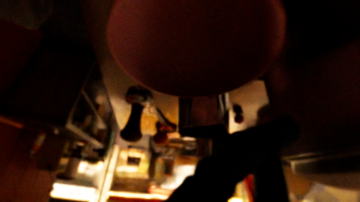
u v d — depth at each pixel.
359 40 0.056
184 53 0.156
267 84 0.121
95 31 0.153
